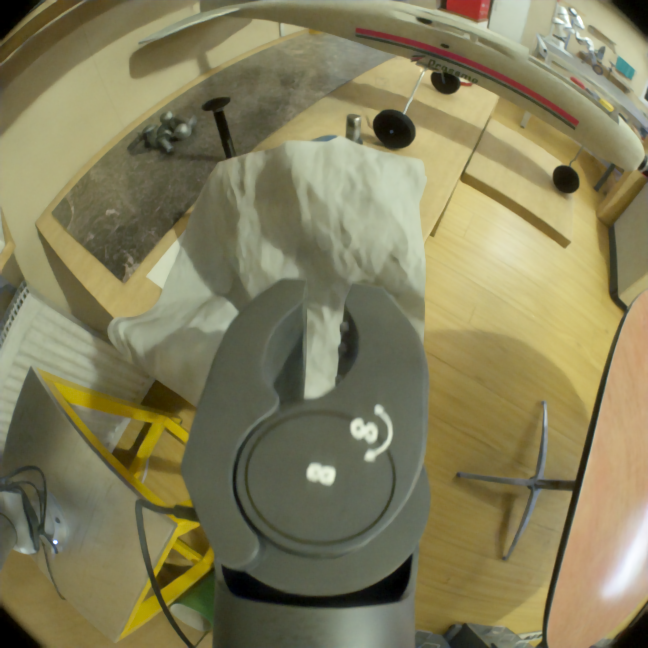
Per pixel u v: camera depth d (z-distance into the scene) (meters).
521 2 1.332
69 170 0.429
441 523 0.895
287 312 0.121
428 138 0.425
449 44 0.276
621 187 1.086
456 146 0.420
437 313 1.181
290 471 0.072
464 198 1.406
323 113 0.450
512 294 1.209
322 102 0.466
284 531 0.060
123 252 0.350
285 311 0.122
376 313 0.125
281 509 0.064
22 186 0.331
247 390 0.090
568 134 0.285
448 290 1.216
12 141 0.241
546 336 1.137
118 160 0.433
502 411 1.034
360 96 0.475
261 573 0.061
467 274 1.244
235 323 0.113
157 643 0.345
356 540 0.059
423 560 0.843
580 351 1.105
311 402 0.088
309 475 0.071
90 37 0.230
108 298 0.329
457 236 1.316
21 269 0.421
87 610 0.211
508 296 1.206
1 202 0.294
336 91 0.484
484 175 0.397
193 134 0.439
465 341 1.138
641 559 0.161
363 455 0.076
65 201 0.407
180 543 0.767
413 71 0.538
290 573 0.061
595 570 0.198
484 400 1.053
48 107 0.276
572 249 1.311
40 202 0.398
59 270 0.535
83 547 0.275
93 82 0.335
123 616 0.228
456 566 0.821
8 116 0.189
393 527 0.072
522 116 1.829
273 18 0.358
